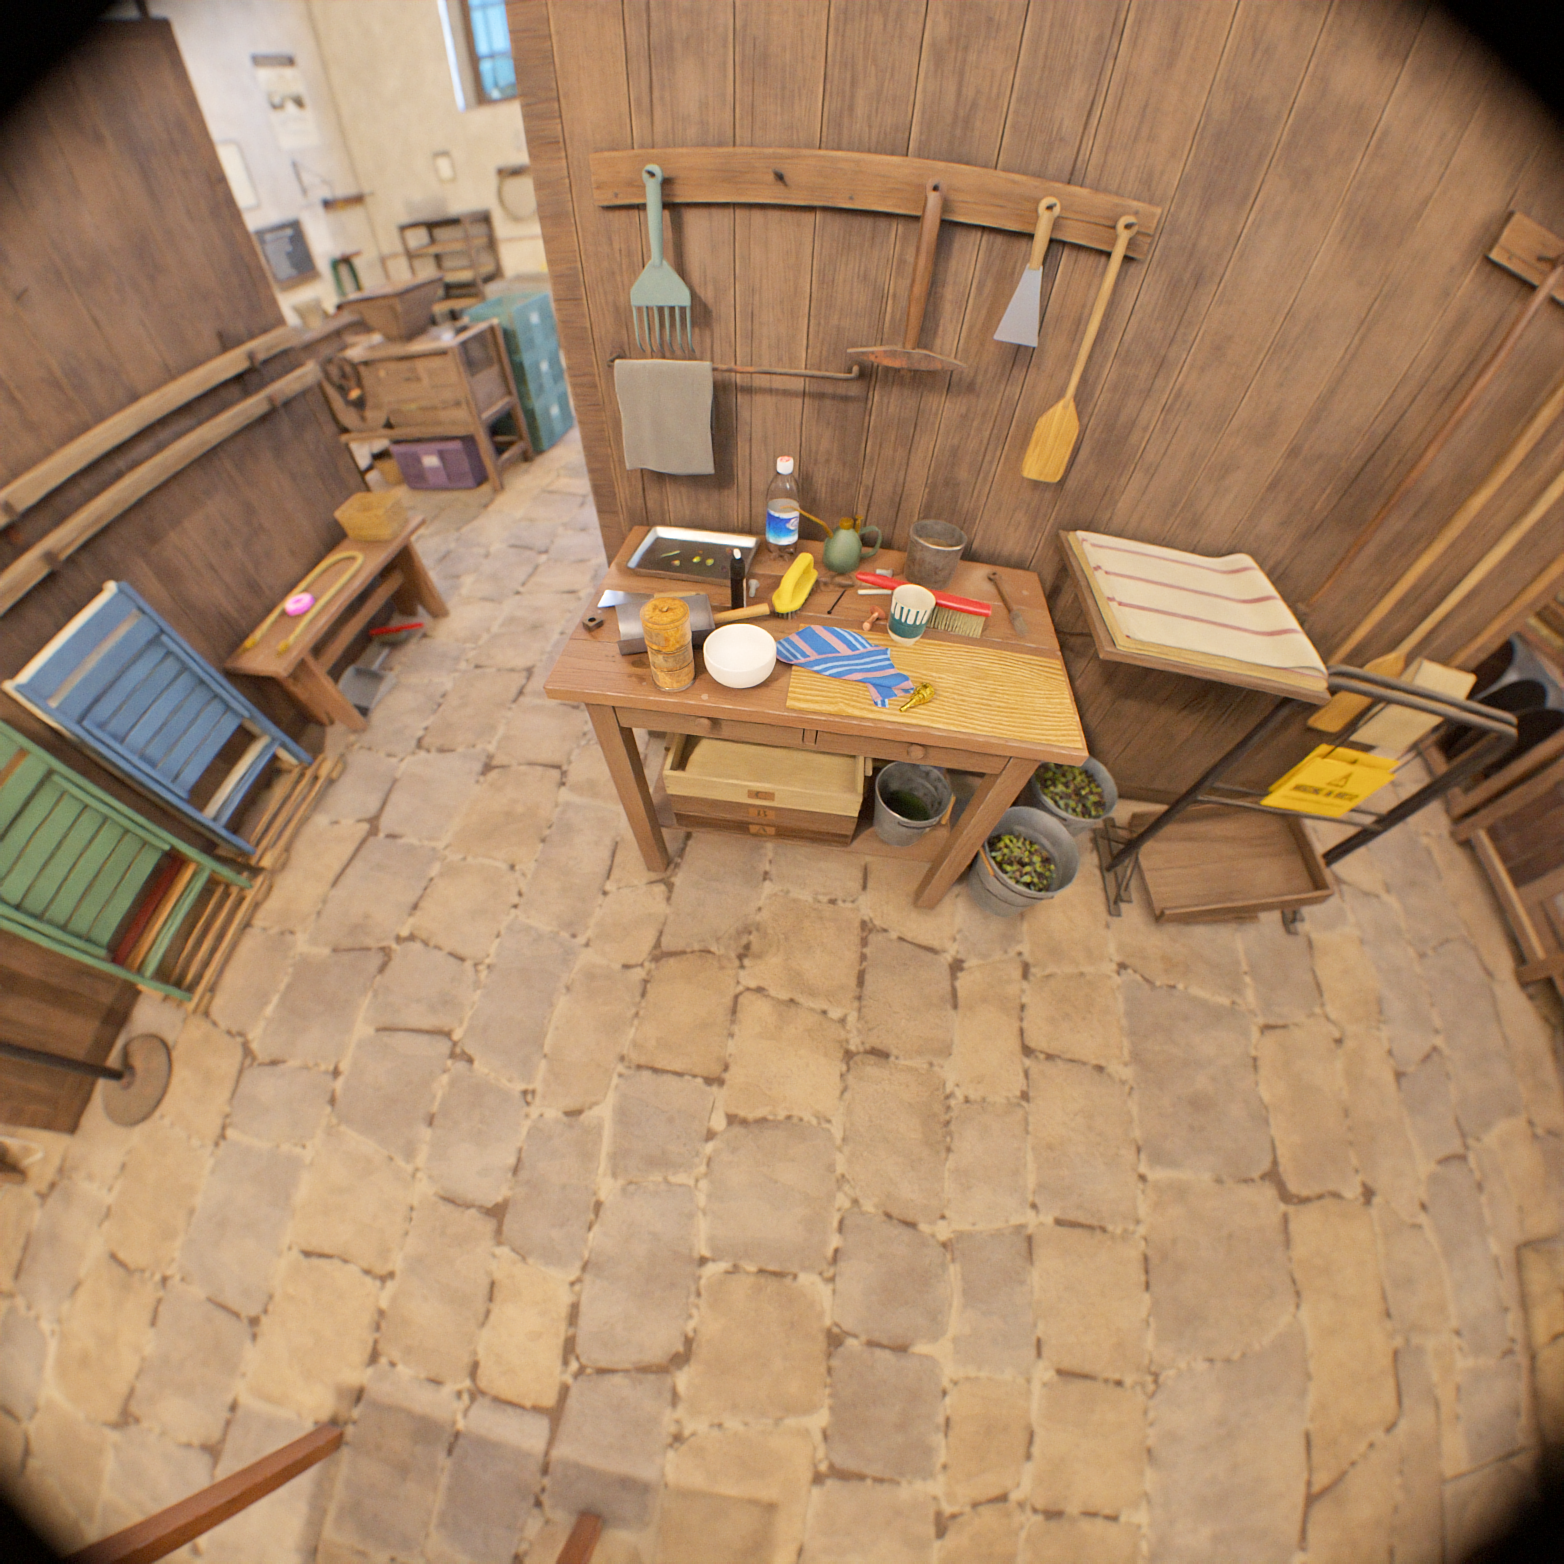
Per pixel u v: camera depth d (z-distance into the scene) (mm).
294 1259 1017
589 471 1151
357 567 1795
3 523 773
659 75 558
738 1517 814
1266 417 823
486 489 3062
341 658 2078
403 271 3985
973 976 1518
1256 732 1102
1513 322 505
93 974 1171
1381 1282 1004
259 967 1417
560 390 3333
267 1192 1091
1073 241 669
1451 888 1709
